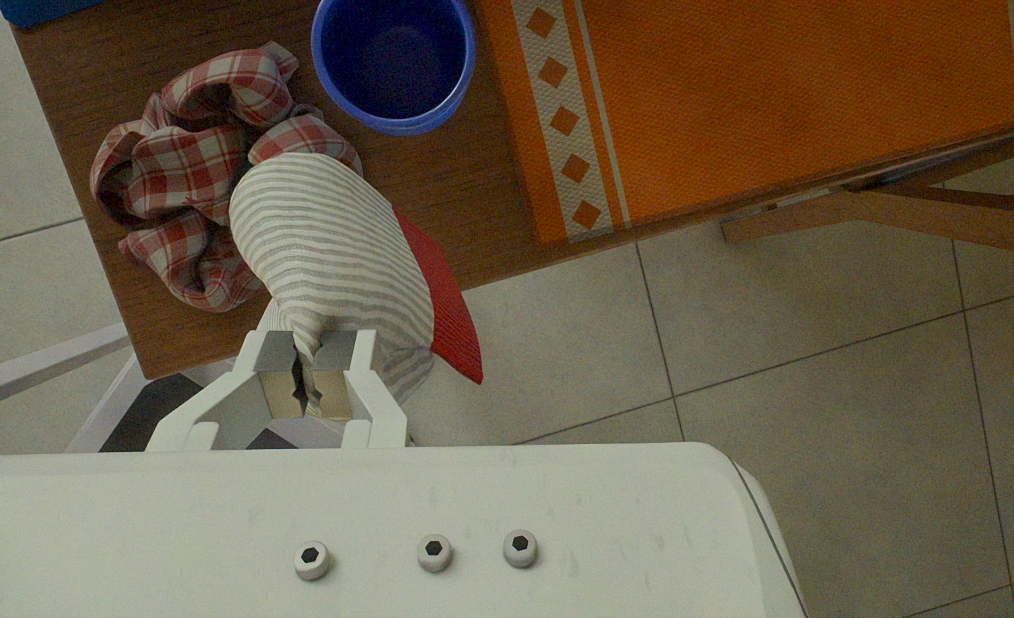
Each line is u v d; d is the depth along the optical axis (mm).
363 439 145
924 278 1270
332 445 1048
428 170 408
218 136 360
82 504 122
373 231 230
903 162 438
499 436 1230
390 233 247
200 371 1012
